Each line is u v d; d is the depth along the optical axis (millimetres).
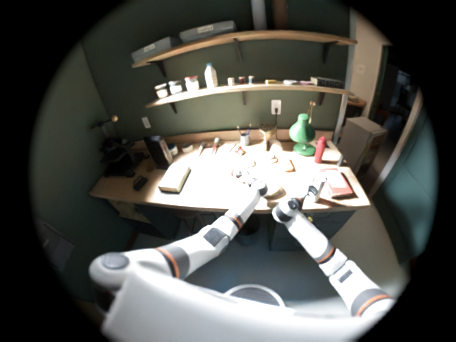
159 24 627
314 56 697
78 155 879
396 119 3520
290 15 541
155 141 896
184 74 903
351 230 1288
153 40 710
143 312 78
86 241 891
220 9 566
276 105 992
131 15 542
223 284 1140
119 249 1277
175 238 1552
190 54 796
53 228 580
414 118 728
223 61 822
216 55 796
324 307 818
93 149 1040
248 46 733
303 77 816
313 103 770
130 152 1038
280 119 1071
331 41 529
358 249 1110
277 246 1148
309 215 767
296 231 402
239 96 992
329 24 515
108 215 1205
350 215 734
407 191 888
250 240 1320
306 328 63
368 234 1187
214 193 810
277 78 858
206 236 427
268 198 741
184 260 275
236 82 920
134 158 1086
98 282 116
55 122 616
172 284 105
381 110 1824
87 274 800
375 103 1654
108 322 64
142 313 77
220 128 1201
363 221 1319
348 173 779
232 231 476
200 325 73
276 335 63
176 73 898
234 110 1075
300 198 478
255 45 722
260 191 606
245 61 808
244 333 67
